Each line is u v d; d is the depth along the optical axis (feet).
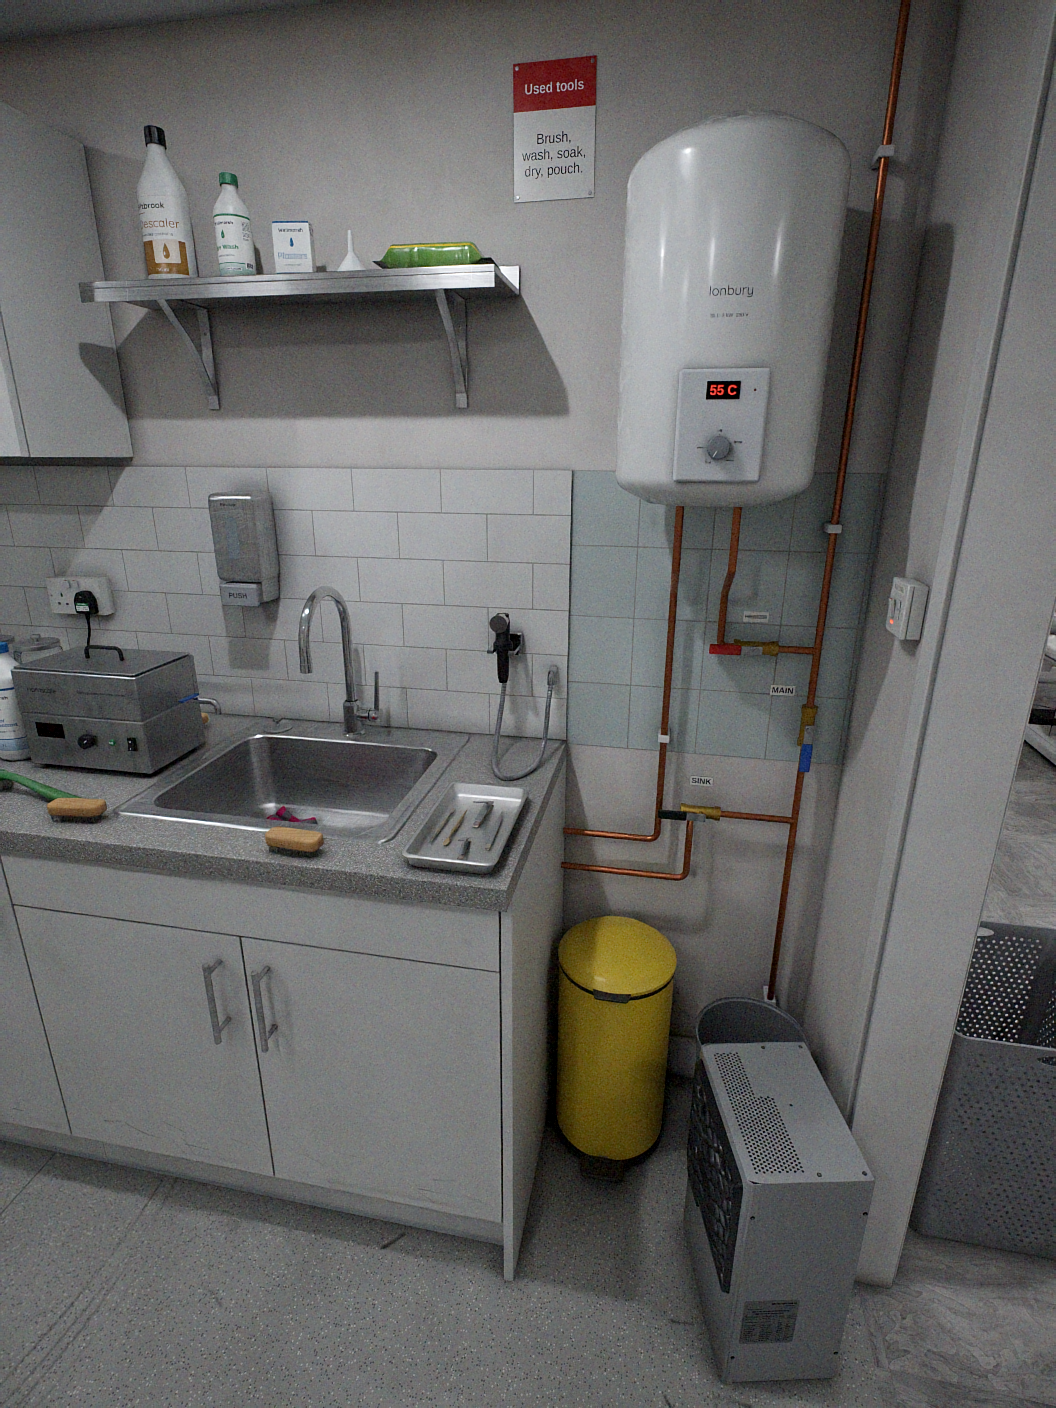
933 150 3.940
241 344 4.996
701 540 4.805
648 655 5.117
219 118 4.580
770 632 4.903
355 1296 4.527
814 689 4.800
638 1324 4.389
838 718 4.995
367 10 4.246
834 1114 4.007
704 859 5.529
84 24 4.493
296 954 4.109
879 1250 4.505
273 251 4.765
